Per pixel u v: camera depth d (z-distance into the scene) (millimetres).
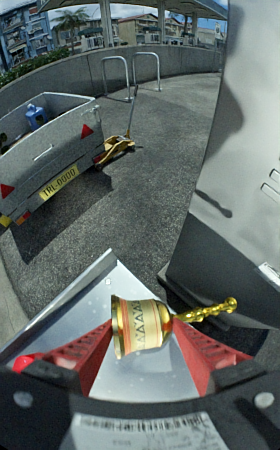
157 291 903
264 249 222
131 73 2791
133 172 1387
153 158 1470
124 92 2603
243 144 152
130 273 227
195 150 1521
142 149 1549
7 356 143
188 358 70
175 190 1266
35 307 847
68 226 1150
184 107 2104
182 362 158
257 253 241
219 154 188
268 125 113
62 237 1106
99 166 1385
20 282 930
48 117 1576
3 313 793
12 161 693
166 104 2166
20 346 161
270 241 202
